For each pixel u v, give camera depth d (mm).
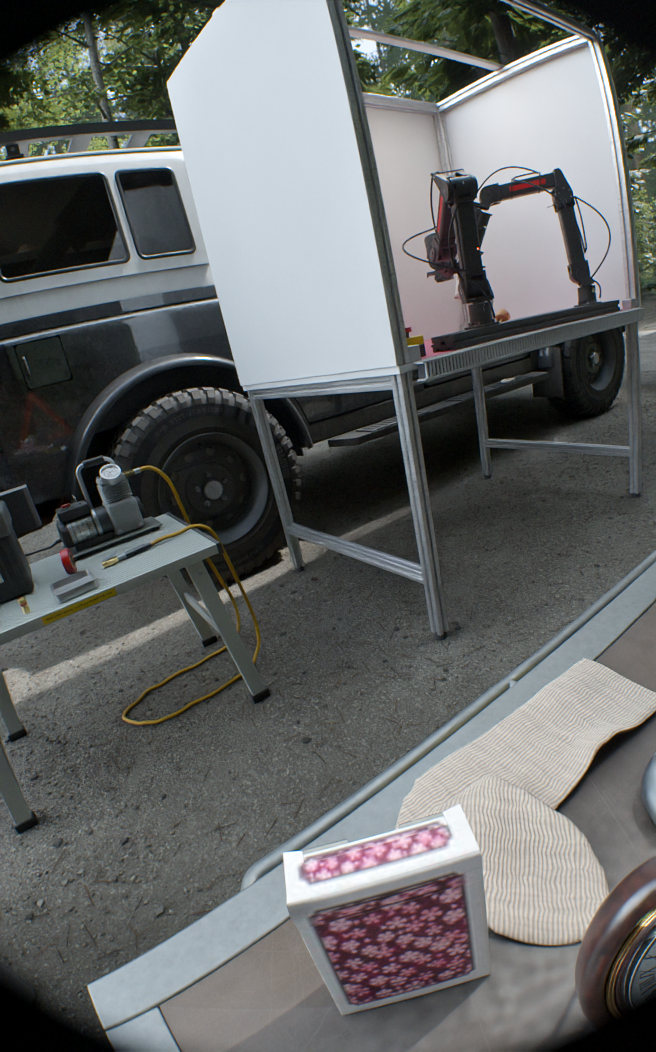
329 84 967
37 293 1660
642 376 4623
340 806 317
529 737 296
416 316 2264
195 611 1632
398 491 2820
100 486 1335
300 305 1354
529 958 185
